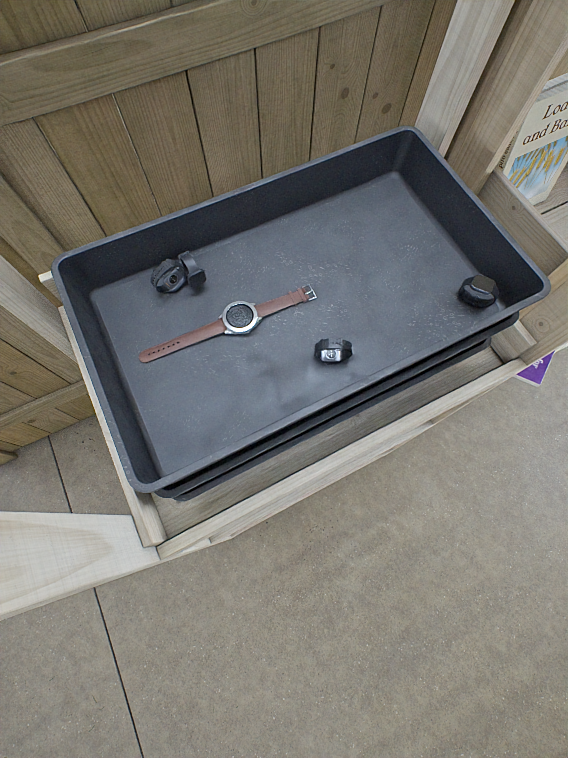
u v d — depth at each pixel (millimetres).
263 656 1285
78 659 1280
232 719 1230
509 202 644
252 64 678
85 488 1461
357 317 518
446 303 527
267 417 469
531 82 518
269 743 1211
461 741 1219
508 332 608
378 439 577
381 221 574
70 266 479
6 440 1384
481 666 1284
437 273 543
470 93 527
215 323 506
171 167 770
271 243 558
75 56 545
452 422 1561
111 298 524
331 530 1418
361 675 1271
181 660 1280
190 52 603
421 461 1507
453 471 1495
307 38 685
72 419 1475
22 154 633
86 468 1486
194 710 1237
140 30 553
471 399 798
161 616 1321
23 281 511
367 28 720
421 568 1379
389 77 831
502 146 598
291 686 1259
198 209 497
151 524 509
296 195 553
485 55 485
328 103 814
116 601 1336
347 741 1215
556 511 1450
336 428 610
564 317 525
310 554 1390
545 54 490
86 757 1198
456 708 1246
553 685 1270
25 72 535
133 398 475
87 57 551
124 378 483
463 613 1334
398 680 1268
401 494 1464
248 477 583
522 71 522
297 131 836
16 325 939
